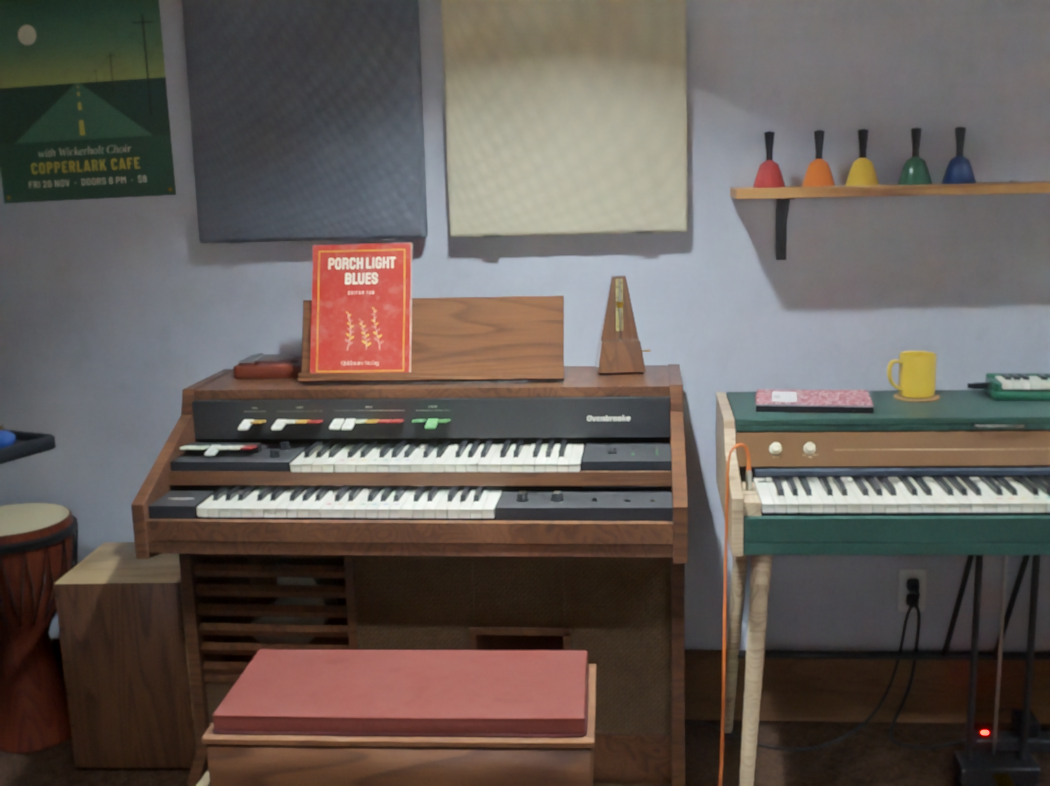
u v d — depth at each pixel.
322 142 2.756
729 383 2.818
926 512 2.285
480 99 2.701
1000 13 2.599
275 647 2.635
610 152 2.694
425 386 2.587
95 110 2.848
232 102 2.760
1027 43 2.605
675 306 2.797
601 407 2.521
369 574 2.583
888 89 2.655
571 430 2.538
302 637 2.697
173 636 2.712
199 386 2.660
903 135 2.670
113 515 3.046
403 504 2.363
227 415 2.610
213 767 1.962
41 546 2.780
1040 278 2.699
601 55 2.655
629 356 2.660
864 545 2.240
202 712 2.665
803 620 2.911
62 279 2.939
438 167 2.792
